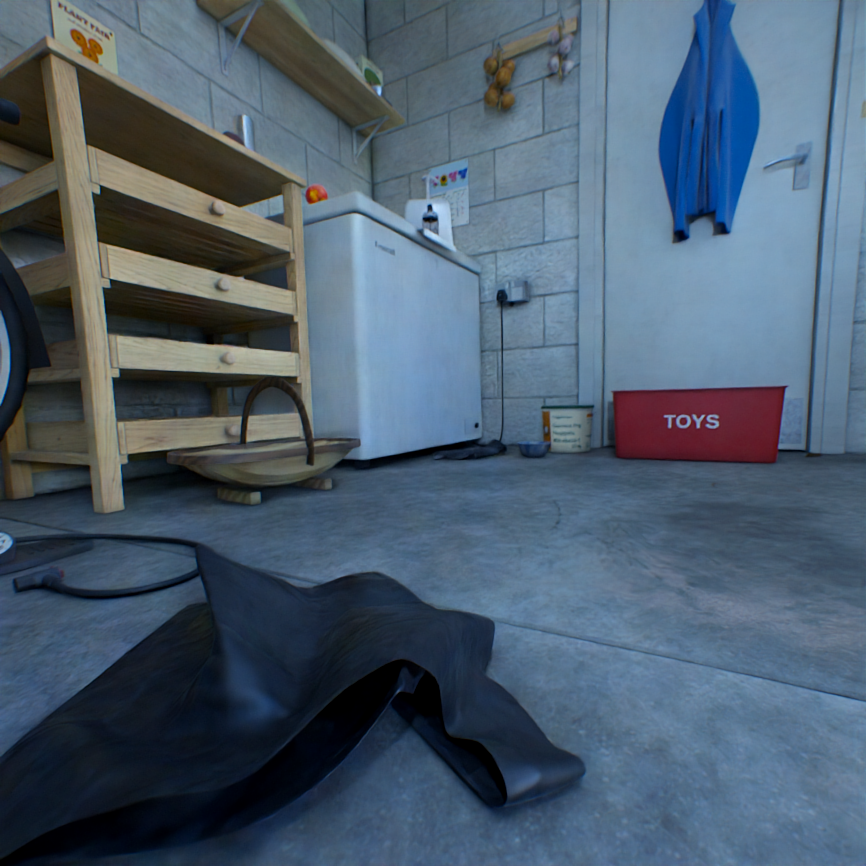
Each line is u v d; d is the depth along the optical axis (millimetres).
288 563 653
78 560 688
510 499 1039
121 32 1410
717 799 256
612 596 519
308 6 2042
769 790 262
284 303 1401
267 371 1355
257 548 725
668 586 542
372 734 311
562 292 2066
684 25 1785
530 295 2131
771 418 1453
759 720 316
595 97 1908
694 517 846
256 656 348
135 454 1441
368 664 279
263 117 1849
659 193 1876
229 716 310
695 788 263
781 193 1699
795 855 226
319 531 814
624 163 1923
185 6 1575
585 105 1927
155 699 345
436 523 850
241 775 235
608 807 252
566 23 1927
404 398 1658
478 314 2176
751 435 1485
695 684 356
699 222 1823
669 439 1597
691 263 1850
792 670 373
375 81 2211
